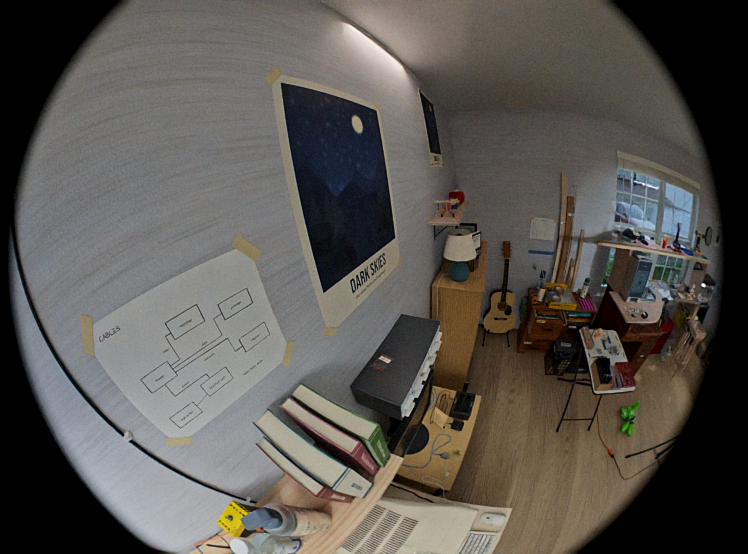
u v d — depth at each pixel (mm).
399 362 576
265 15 169
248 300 276
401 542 175
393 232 675
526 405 1180
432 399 948
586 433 596
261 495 229
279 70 248
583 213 1218
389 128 610
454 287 1047
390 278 683
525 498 444
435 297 1132
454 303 1080
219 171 218
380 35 466
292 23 224
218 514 117
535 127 1194
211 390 210
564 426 799
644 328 573
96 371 65
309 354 390
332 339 451
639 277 661
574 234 1347
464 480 804
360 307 541
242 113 223
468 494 684
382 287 639
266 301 304
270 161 285
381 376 539
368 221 541
